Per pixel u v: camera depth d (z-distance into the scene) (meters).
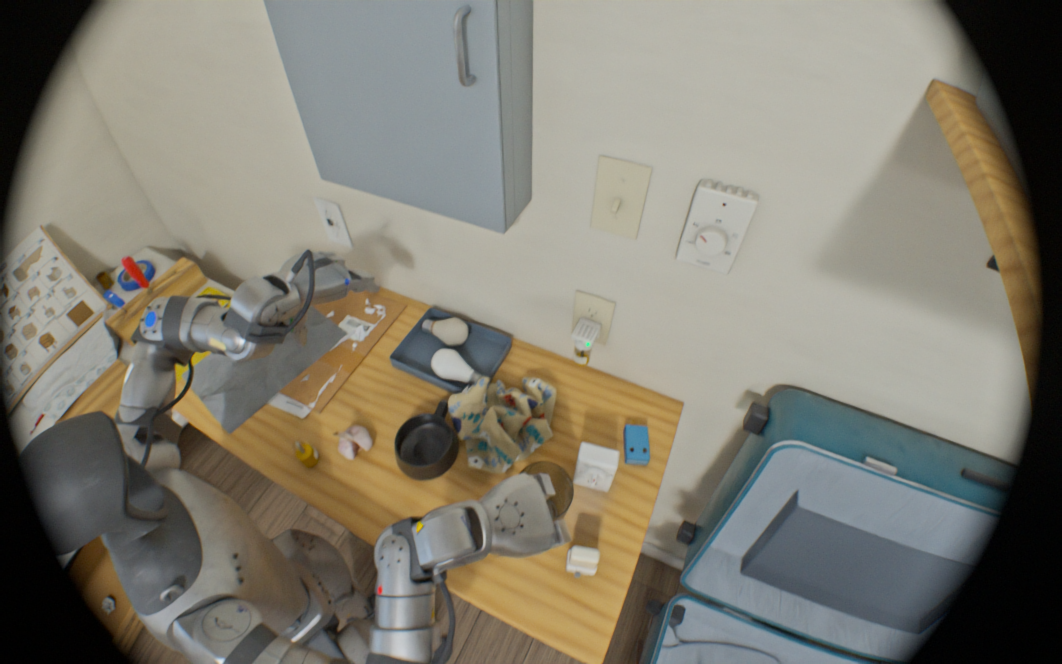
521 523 0.476
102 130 1.181
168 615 0.397
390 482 0.748
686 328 0.716
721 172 0.523
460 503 0.463
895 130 0.404
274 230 1.115
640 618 1.324
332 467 0.765
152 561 0.412
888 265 0.497
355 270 0.663
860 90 0.397
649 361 0.810
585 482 0.722
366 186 0.687
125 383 0.531
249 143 0.911
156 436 0.547
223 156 0.992
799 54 0.404
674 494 1.106
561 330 0.864
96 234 1.265
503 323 0.936
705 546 0.751
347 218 0.933
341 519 0.706
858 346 0.589
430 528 0.426
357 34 0.505
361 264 1.032
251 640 0.392
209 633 0.385
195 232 1.375
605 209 0.627
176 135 1.028
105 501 0.325
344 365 0.899
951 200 0.415
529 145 0.604
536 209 0.689
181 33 0.769
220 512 0.517
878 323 0.551
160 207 1.382
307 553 0.846
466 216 0.633
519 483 0.507
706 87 0.467
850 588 0.799
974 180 0.256
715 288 0.639
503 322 0.933
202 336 0.529
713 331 0.694
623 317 0.763
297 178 0.917
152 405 0.533
